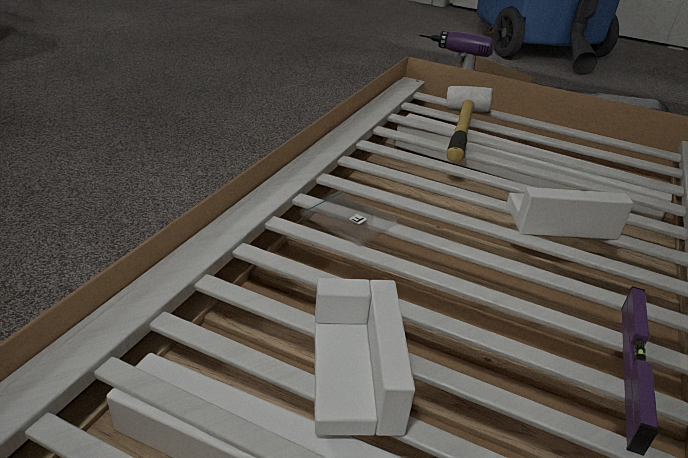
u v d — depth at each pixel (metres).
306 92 1.575
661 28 2.335
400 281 0.886
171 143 1.246
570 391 0.713
